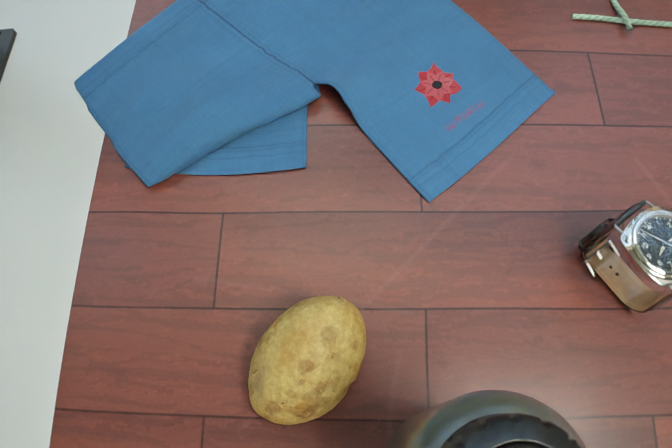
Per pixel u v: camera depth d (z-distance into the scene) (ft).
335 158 1.271
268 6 1.446
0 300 1.186
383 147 1.267
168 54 1.403
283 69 1.338
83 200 1.269
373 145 1.279
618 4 1.385
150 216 1.241
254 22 1.427
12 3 1.531
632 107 1.286
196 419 1.071
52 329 1.156
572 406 1.043
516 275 1.147
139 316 1.155
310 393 0.916
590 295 1.123
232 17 1.438
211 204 1.244
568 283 1.135
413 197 1.225
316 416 0.962
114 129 1.319
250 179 1.262
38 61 1.438
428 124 1.284
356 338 0.947
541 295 1.129
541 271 1.148
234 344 1.124
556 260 1.155
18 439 1.071
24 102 1.388
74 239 1.232
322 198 1.235
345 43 1.385
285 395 0.919
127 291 1.177
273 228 1.215
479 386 1.068
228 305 1.155
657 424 1.019
